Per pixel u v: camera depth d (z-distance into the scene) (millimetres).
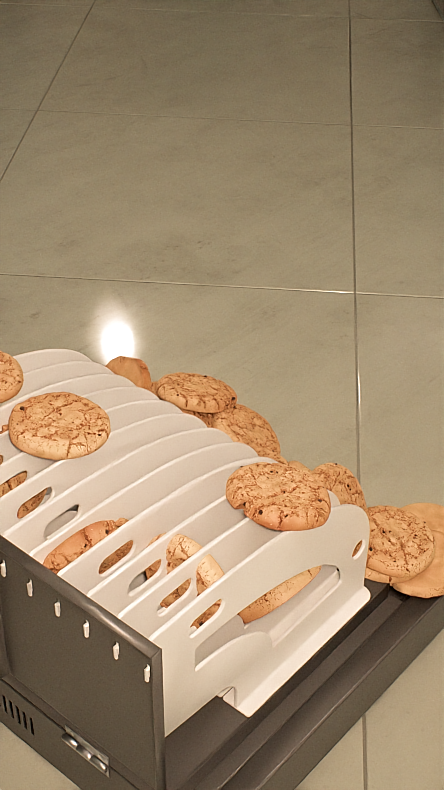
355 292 1670
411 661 1088
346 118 2167
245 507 889
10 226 1810
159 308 1625
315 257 1747
